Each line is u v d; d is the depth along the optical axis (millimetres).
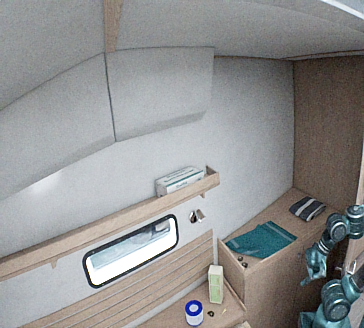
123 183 996
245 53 1178
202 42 778
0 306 705
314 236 1306
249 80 1390
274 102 1598
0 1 150
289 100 1735
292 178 1961
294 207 1590
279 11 440
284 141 1766
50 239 817
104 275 1041
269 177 1699
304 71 1598
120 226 858
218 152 1315
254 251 1275
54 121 642
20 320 765
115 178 970
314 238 1325
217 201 1376
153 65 779
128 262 1122
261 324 1323
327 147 1516
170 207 988
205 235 1351
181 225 1235
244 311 1140
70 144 721
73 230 872
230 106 1319
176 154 1142
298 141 1823
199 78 939
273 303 1312
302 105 1700
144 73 774
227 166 1380
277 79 1586
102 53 648
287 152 1825
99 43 532
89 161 889
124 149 974
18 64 325
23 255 643
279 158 1753
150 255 1160
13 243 732
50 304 850
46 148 662
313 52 1139
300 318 934
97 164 912
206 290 1354
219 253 1425
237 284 1222
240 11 446
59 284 870
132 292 1101
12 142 571
